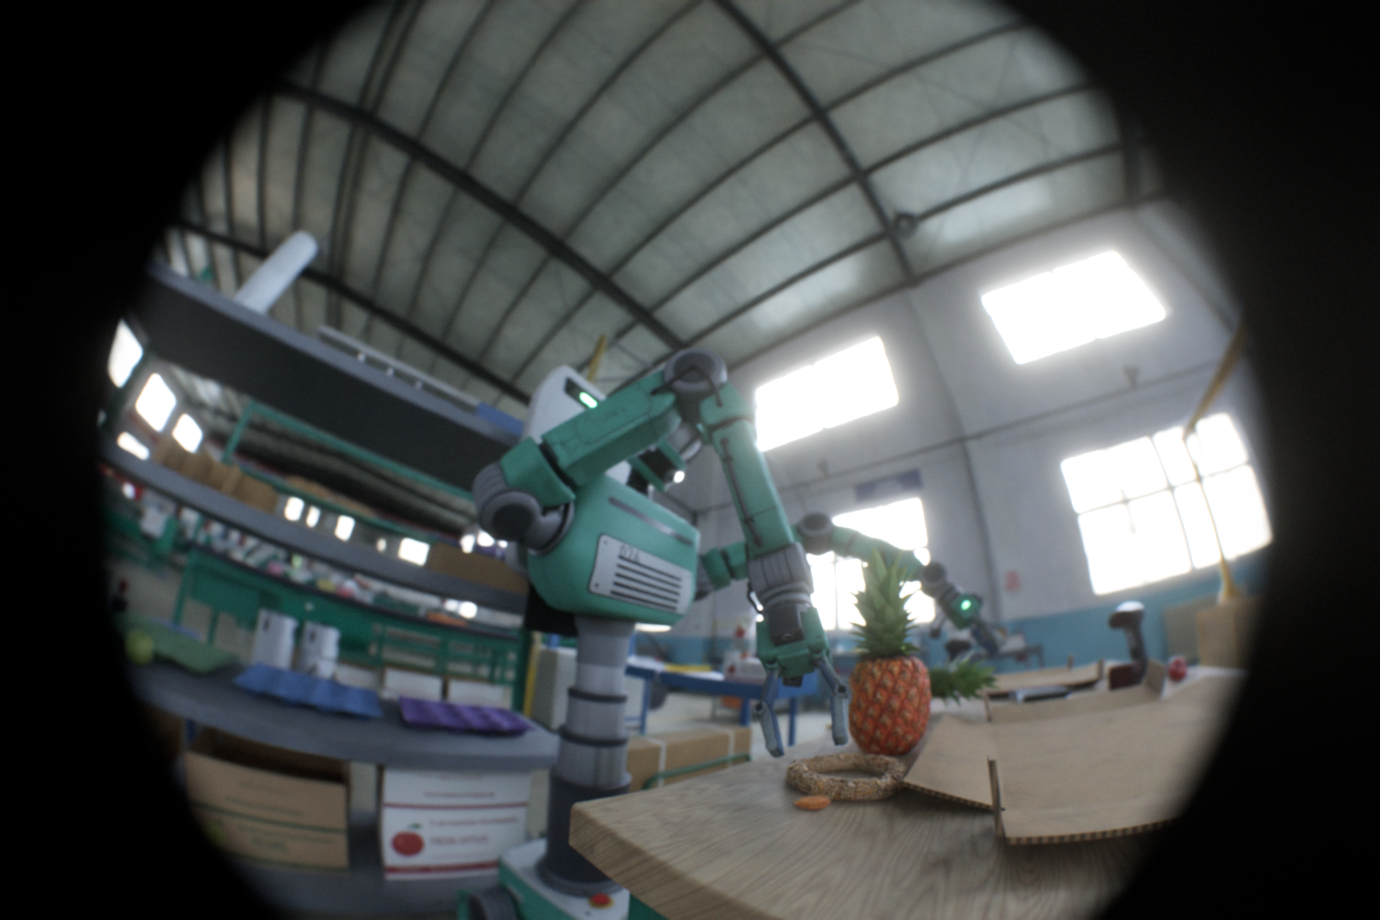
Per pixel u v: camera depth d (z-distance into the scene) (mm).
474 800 681
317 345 574
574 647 5478
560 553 570
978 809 164
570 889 425
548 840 493
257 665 535
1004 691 571
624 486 679
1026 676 801
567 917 362
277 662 737
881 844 152
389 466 1914
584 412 559
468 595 771
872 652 412
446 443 948
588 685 627
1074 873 59
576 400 895
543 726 2523
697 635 7605
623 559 641
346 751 463
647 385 566
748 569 455
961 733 337
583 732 581
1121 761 130
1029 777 179
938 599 690
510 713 1030
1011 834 100
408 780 585
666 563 749
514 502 504
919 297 6312
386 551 23665
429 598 26611
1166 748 105
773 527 453
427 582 706
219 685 358
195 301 321
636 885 148
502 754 713
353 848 472
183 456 391
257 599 1195
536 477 514
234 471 478
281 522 485
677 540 802
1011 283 5108
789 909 103
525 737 893
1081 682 449
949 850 125
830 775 297
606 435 537
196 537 918
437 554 837
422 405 771
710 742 1247
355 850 469
